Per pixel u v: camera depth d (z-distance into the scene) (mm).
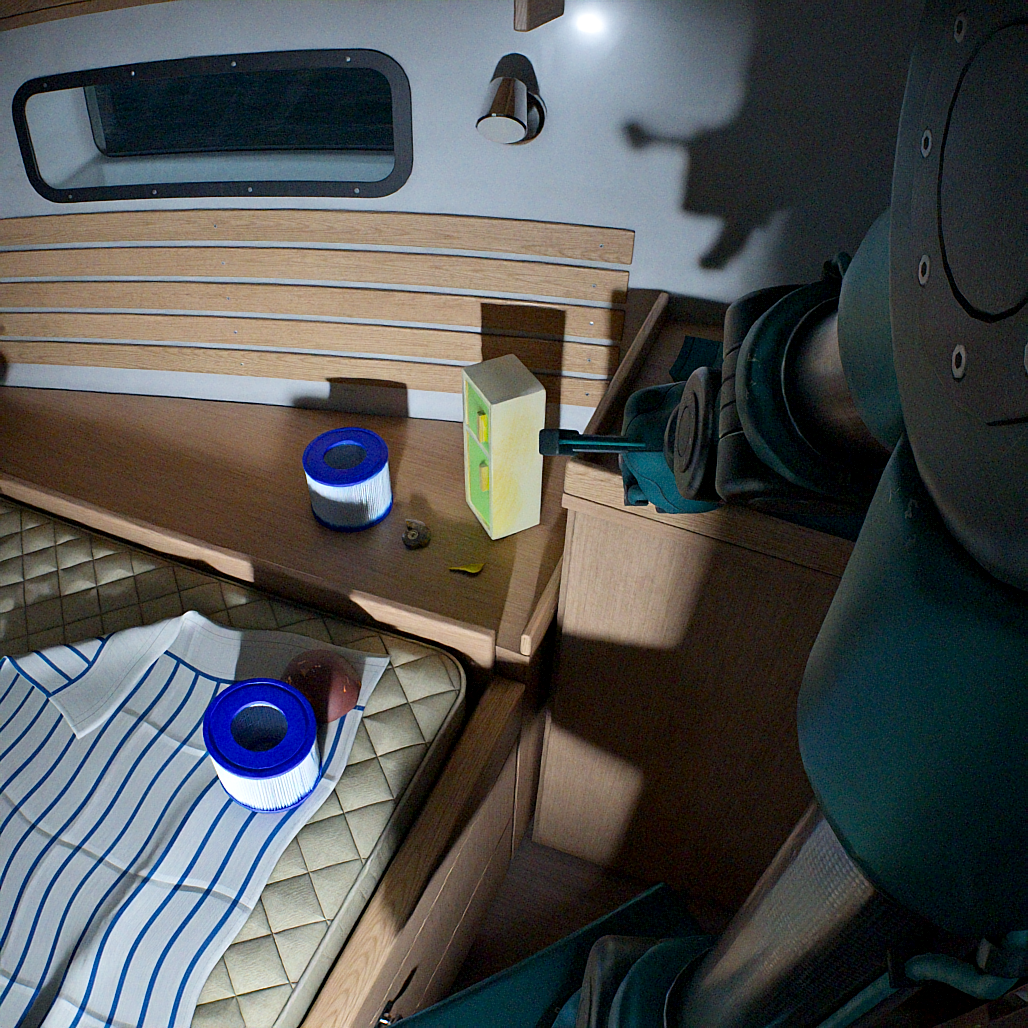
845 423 245
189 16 788
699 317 1003
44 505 1034
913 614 117
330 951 699
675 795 1112
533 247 960
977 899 118
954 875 119
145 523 983
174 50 820
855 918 171
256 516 1043
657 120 829
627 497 609
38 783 745
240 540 1013
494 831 1081
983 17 84
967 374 97
